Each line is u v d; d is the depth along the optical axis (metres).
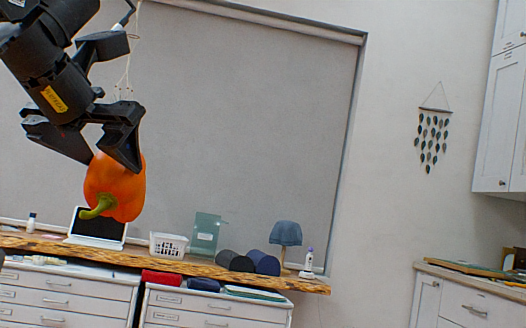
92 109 0.665
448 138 3.509
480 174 3.416
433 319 3.148
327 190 3.477
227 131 3.401
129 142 0.697
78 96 0.653
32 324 2.653
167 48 3.366
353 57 3.527
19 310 2.638
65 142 0.732
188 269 2.915
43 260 2.687
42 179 3.242
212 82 3.397
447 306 3.027
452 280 3.022
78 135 0.745
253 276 2.958
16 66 0.612
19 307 2.639
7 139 3.222
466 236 3.506
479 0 3.566
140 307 3.215
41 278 2.656
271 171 3.432
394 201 3.447
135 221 3.309
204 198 3.369
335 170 3.488
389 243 3.434
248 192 3.408
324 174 3.478
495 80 3.441
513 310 2.482
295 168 3.453
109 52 0.688
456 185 3.507
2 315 2.628
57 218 3.247
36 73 0.618
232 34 3.423
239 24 3.431
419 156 3.478
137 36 3.143
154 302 2.719
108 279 2.680
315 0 3.415
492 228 3.532
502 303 2.567
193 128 3.373
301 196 3.453
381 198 3.436
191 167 3.364
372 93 3.448
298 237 3.199
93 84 3.299
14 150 3.226
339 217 3.395
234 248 3.386
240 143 3.410
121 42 0.701
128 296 2.704
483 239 3.521
